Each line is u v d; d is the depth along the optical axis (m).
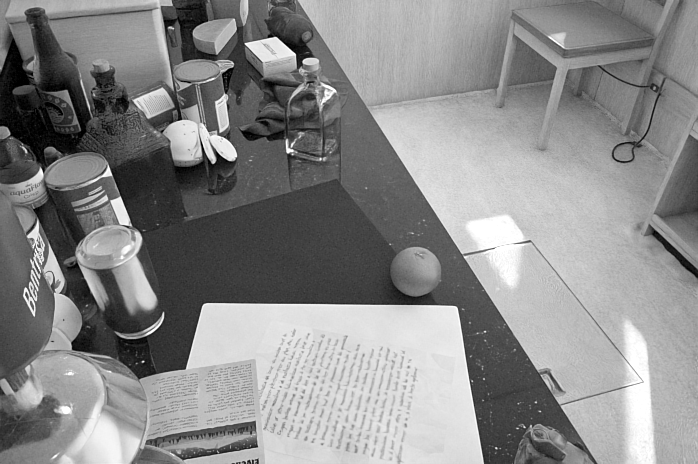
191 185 0.867
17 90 0.817
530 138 2.660
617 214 2.246
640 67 2.558
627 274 1.999
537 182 2.403
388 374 0.611
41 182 0.689
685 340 1.784
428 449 0.550
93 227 0.717
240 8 1.305
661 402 1.620
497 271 2.008
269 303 0.684
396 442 0.555
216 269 0.727
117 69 1.015
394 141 2.638
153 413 0.576
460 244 2.114
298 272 0.723
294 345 0.636
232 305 0.681
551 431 0.461
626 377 1.683
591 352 1.750
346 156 0.927
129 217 0.811
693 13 2.272
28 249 0.198
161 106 0.936
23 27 0.932
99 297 0.596
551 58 2.385
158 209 0.824
